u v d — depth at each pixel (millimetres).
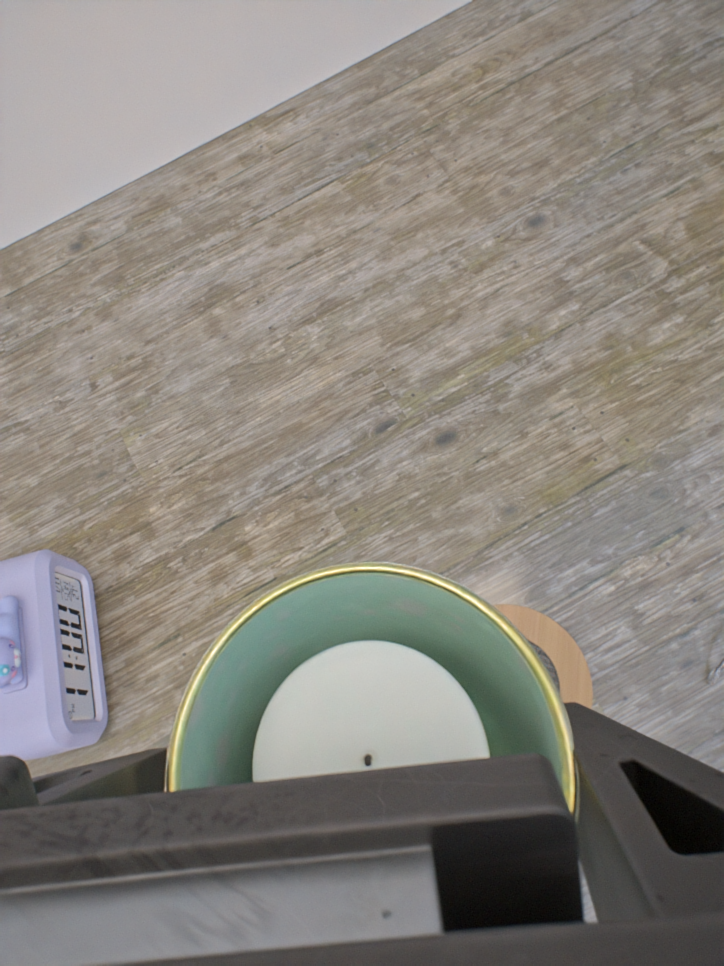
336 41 626
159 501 533
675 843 91
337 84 652
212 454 541
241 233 608
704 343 526
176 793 63
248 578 505
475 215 587
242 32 573
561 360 535
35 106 538
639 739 98
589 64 626
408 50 656
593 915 415
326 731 112
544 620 467
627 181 581
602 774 92
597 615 470
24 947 52
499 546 493
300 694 114
